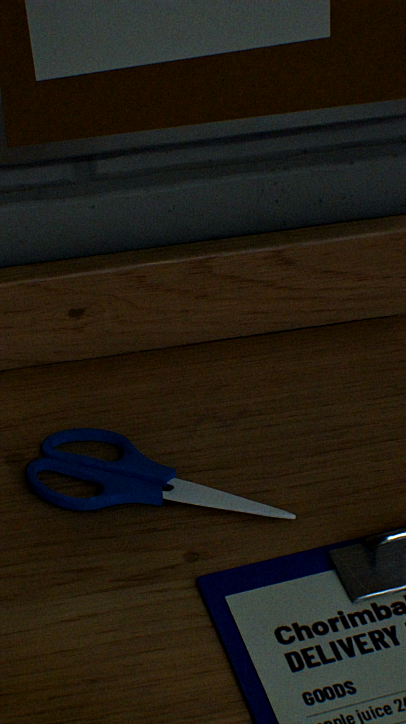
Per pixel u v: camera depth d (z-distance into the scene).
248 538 0.776
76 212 0.846
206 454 0.823
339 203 0.875
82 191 0.838
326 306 0.894
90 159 0.826
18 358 0.875
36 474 0.815
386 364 0.875
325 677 0.702
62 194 0.837
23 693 0.706
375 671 0.704
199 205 0.858
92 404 0.856
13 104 0.777
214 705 0.698
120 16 0.757
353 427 0.836
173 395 0.860
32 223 0.845
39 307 0.856
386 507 0.790
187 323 0.882
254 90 0.798
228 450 0.825
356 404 0.850
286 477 0.808
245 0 0.764
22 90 0.773
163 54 0.774
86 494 0.803
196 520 0.786
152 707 0.698
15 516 0.792
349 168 0.861
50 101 0.779
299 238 0.866
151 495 0.791
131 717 0.694
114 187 0.840
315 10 0.775
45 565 0.766
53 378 0.874
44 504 0.798
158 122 0.799
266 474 0.810
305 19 0.777
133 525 0.785
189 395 0.860
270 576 0.751
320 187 0.866
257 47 0.782
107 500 0.791
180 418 0.845
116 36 0.763
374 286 0.891
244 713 0.694
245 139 0.837
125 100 0.787
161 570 0.761
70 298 0.856
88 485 0.808
